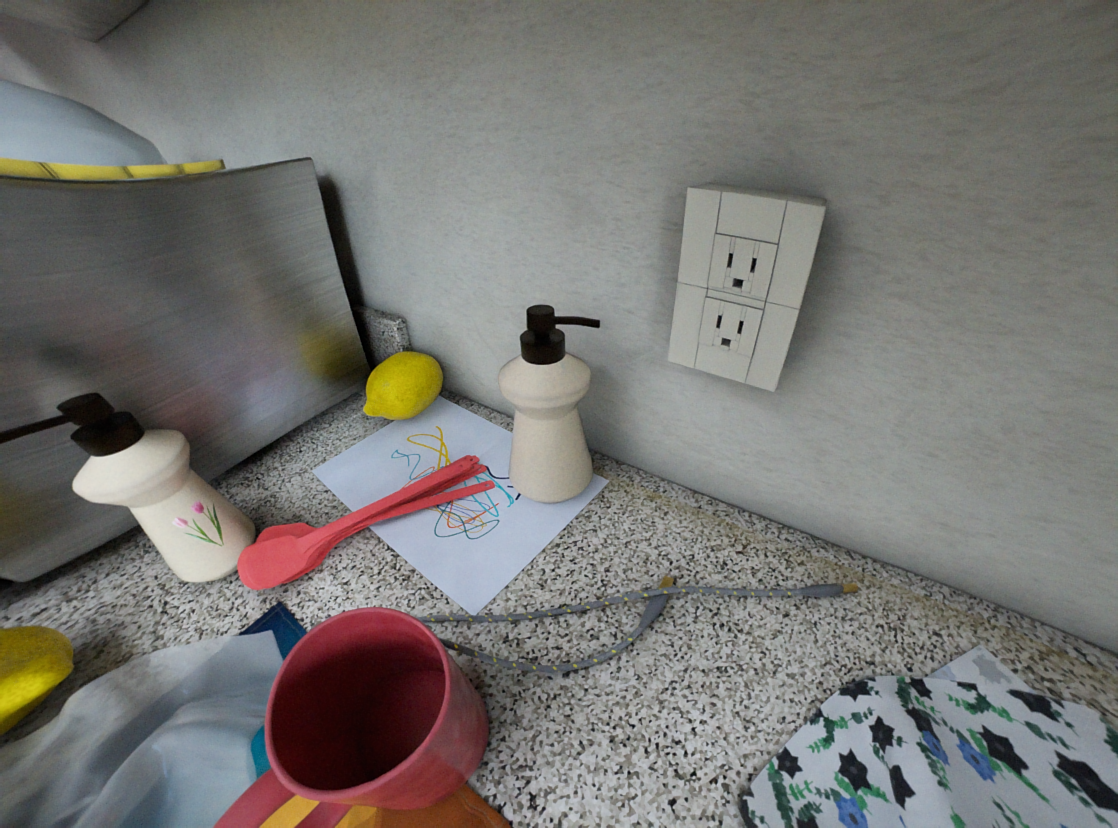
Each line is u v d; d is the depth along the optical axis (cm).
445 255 38.8
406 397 41.8
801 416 28.0
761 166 21.2
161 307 27.9
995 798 17.5
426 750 13.4
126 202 24.2
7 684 19.3
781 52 17.4
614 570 30.6
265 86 40.2
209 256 29.8
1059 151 14.3
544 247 32.3
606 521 34.5
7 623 25.5
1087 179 14.4
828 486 29.5
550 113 25.8
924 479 24.8
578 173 27.3
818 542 31.8
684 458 36.1
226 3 36.4
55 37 65.7
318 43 32.5
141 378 28.2
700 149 22.4
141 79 56.9
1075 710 20.7
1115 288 15.4
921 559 27.8
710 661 24.5
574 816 17.6
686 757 19.8
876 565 29.4
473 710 18.2
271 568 27.8
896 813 17.3
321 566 30.2
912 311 20.6
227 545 27.7
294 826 17.1
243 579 26.8
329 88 35.0
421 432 44.1
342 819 17.2
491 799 18.1
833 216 20.5
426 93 29.8
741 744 20.1
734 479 34.2
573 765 19.6
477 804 17.9
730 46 18.4
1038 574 23.2
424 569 30.4
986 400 20.4
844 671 23.0
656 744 20.4
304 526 31.7
